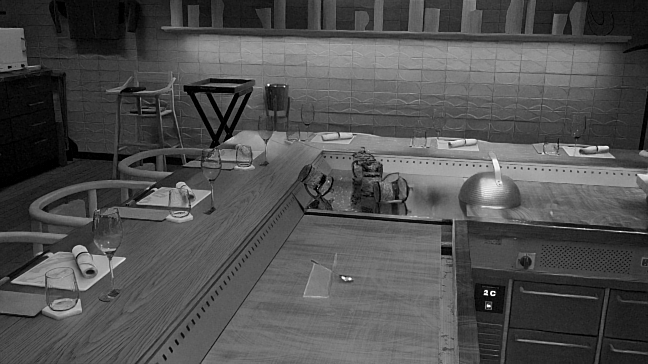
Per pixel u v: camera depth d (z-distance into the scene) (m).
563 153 3.195
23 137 5.216
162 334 1.311
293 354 1.415
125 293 1.480
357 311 1.619
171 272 1.600
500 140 5.275
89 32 5.620
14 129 5.099
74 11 5.592
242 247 1.800
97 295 1.567
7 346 1.329
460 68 5.180
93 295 1.567
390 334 1.508
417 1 4.937
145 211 2.189
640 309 2.233
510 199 2.398
